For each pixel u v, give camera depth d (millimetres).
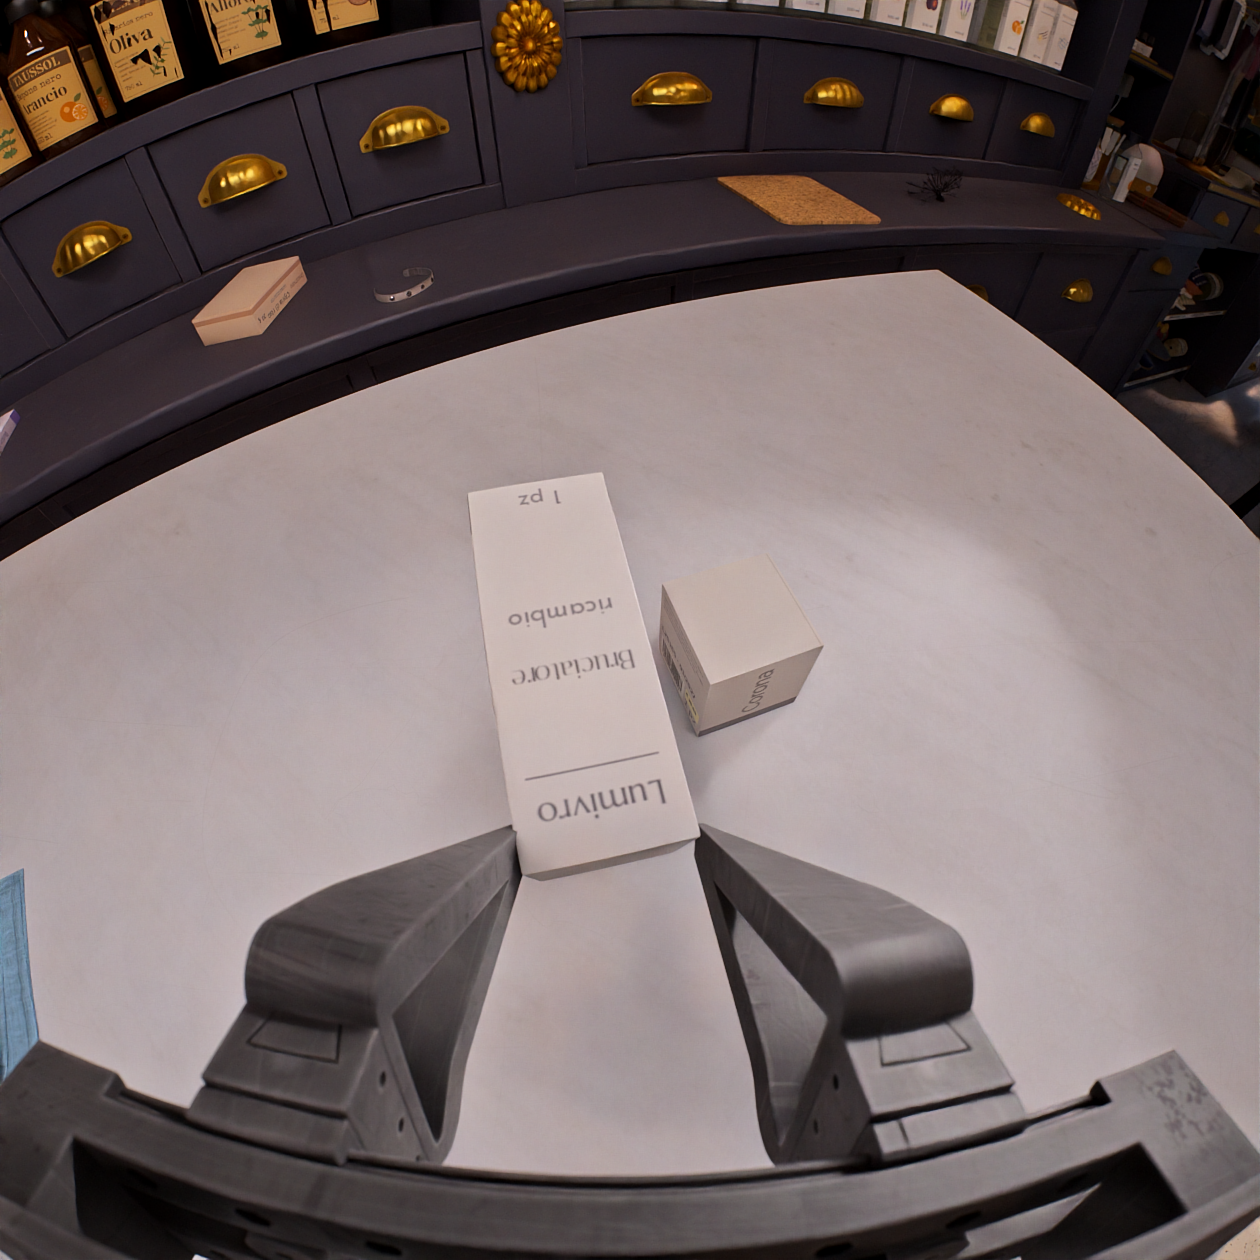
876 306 531
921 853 252
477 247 541
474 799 271
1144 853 242
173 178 408
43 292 409
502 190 591
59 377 482
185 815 260
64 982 204
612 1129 193
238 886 242
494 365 464
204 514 381
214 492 394
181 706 295
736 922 110
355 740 286
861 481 384
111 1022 198
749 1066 206
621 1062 208
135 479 468
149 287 481
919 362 474
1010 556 350
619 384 444
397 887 83
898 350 483
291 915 66
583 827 127
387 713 294
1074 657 308
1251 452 1645
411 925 70
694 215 584
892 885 245
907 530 360
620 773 133
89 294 444
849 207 616
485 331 545
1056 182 861
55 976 205
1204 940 212
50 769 269
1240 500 1474
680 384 443
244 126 407
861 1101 51
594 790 131
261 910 237
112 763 274
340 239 552
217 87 357
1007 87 657
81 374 476
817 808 266
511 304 507
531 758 133
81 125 322
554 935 237
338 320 466
